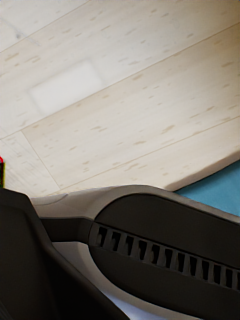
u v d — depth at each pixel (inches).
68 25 13.19
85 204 6.90
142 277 6.58
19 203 6.51
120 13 12.74
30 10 13.28
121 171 14.52
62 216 6.75
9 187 15.72
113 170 14.57
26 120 14.62
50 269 5.57
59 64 13.69
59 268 5.43
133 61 13.15
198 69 12.82
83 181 14.97
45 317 5.11
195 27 12.42
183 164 13.96
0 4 13.42
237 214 14.01
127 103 13.65
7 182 15.66
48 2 13.08
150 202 7.36
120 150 14.26
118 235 6.90
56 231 6.56
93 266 6.36
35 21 13.37
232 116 13.08
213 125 13.30
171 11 12.41
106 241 6.68
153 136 13.85
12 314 4.95
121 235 6.83
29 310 5.09
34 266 5.65
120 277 6.44
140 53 13.02
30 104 14.39
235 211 13.99
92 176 14.83
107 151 14.38
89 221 6.72
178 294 6.67
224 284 7.12
